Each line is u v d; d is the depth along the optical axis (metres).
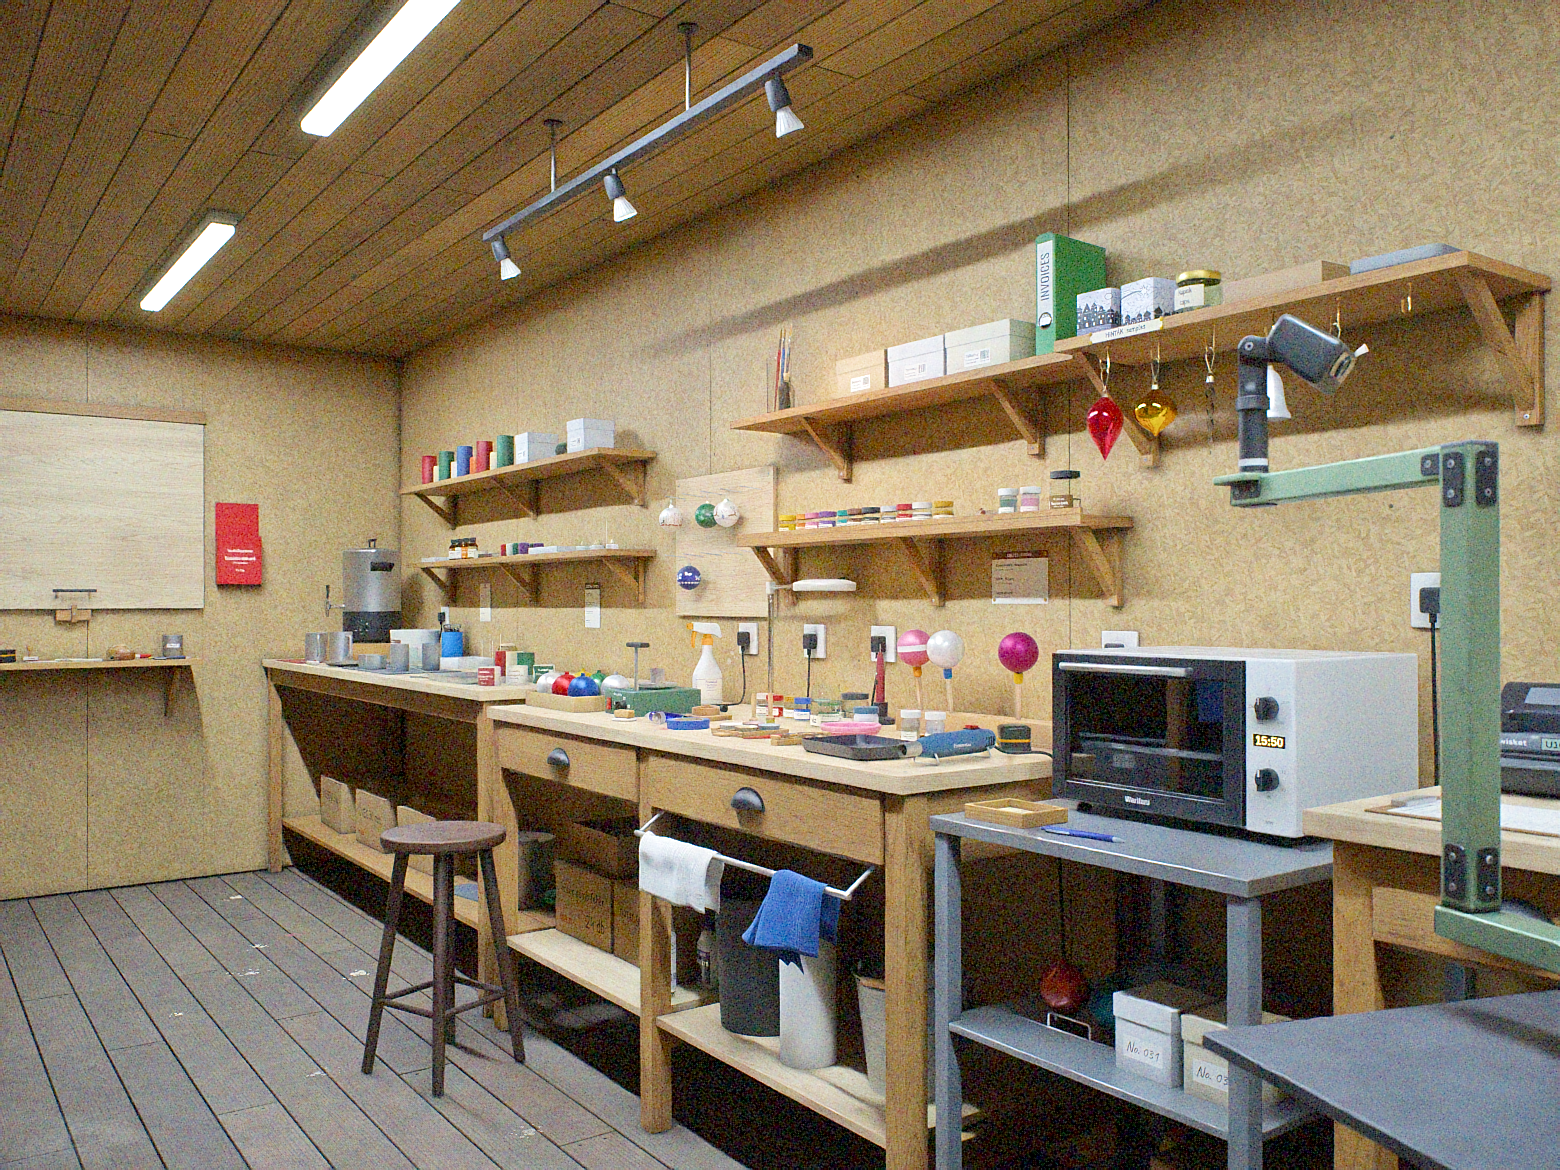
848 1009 2.764
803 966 2.412
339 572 5.583
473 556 4.783
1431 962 1.941
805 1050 2.412
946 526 2.600
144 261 4.111
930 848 2.093
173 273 4.049
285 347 5.453
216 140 3.037
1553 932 0.947
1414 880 1.376
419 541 5.543
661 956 2.728
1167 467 2.337
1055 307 2.341
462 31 2.461
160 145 3.069
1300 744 1.727
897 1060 2.060
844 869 3.023
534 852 3.795
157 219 3.662
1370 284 1.767
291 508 5.465
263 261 4.116
